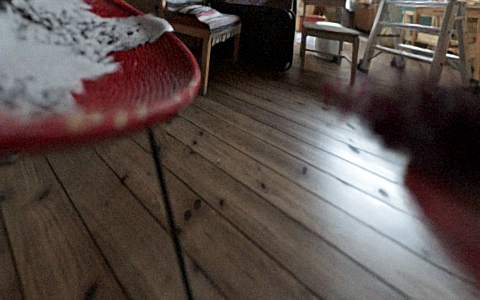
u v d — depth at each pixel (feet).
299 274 1.056
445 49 3.457
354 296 0.992
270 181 1.596
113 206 1.313
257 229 1.250
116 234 1.163
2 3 1.243
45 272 0.985
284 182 1.598
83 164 1.607
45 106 0.888
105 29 1.902
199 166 1.681
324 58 5.491
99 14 2.015
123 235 1.161
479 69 4.788
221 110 2.563
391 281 1.060
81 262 1.032
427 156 0.341
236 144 1.978
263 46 4.465
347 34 3.871
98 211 1.276
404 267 1.123
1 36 1.151
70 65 1.344
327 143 2.105
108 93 1.256
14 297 0.899
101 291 0.938
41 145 0.382
